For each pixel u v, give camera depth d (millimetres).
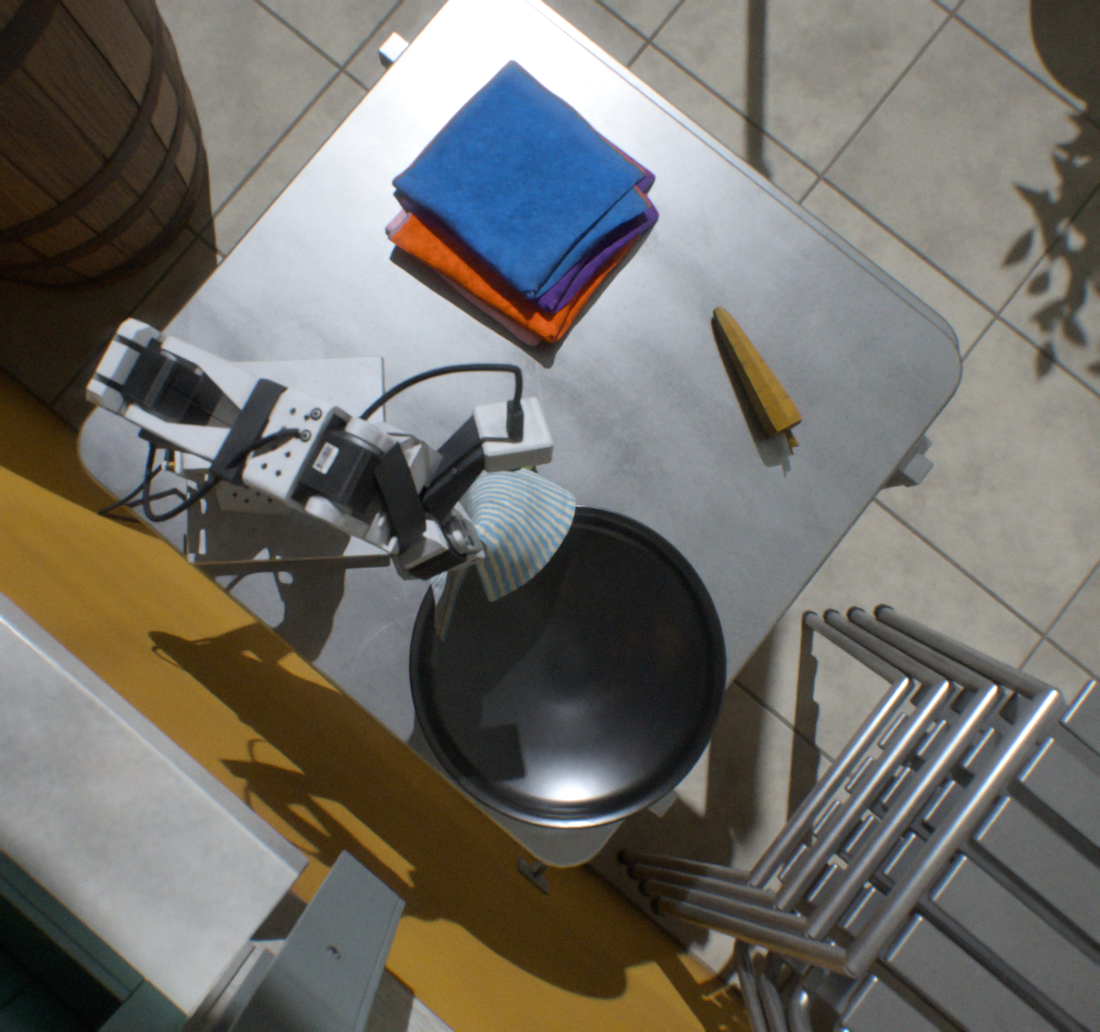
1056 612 1503
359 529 432
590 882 1377
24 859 536
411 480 443
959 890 766
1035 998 845
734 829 1469
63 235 1278
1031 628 1503
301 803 790
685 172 748
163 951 532
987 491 1520
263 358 733
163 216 1444
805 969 931
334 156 748
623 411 731
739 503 725
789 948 856
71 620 771
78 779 540
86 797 539
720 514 724
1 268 1339
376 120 750
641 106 753
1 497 924
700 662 665
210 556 707
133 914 534
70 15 1025
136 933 533
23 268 1343
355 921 462
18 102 1020
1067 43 1589
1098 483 1522
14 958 505
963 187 1565
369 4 1587
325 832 772
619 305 738
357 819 859
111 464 724
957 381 735
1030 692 810
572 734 678
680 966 1324
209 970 531
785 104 1576
